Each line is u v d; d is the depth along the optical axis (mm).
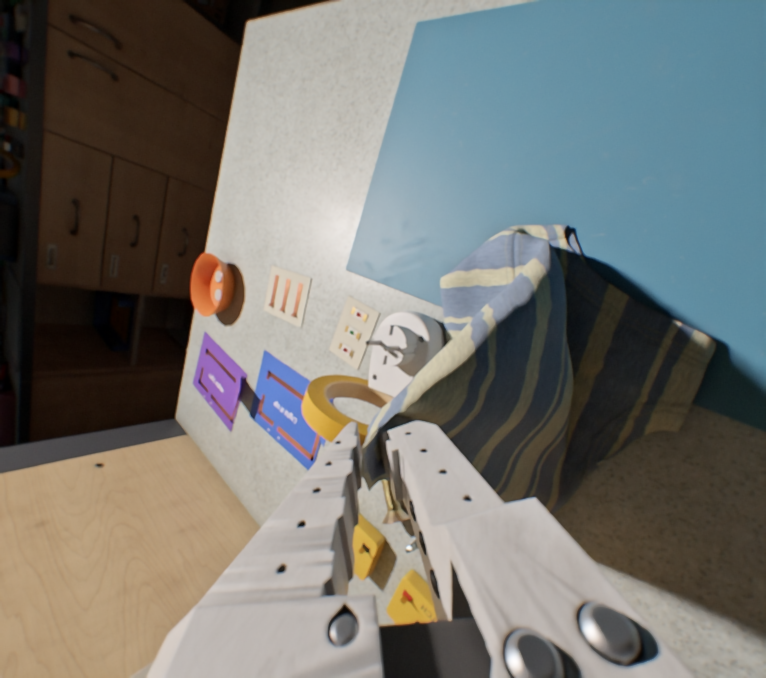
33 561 359
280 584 56
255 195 476
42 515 406
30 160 1038
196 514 476
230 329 526
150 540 421
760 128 183
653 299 212
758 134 184
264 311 470
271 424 465
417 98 311
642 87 213
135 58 1131
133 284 1405
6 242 1148
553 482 225
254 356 488
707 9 194
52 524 400
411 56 314
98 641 317
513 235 241
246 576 58
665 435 213
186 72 1244
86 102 1090
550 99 245
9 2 1086
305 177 411
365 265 354
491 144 271
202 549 432
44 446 498
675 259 206
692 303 201
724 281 193
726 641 198
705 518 203
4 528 379
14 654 291
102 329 1686
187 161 1364
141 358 1662
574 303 236
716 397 196
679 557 210
